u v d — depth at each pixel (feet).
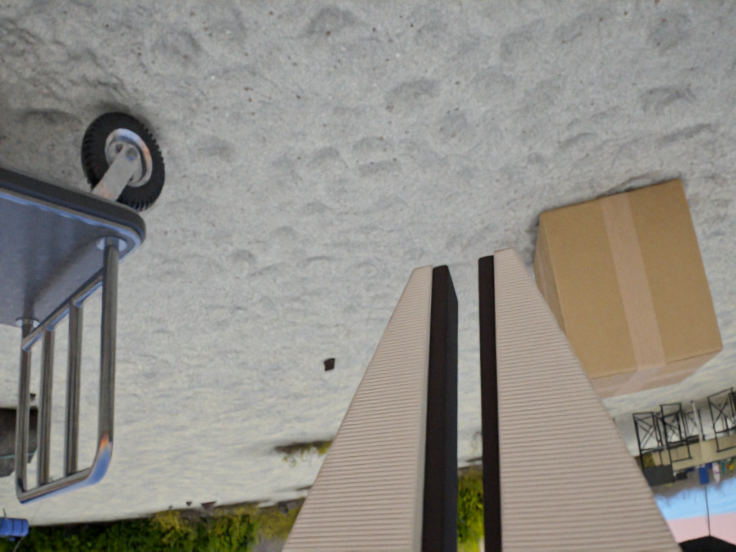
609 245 6.528
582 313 6.427
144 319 8.348
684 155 6.084
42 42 3.713
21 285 4.414
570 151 5.757
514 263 0.208
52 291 4.585
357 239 6.894
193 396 12.882
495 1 3.931
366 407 0.192
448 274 0.222
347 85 4.482
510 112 5.061
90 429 14.612
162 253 6.595
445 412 0.186
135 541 47.379
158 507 40.616
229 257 6.897
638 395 21.599
